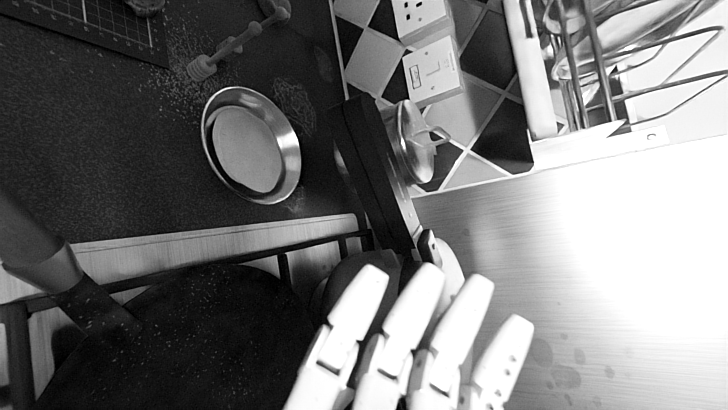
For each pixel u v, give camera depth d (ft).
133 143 0.901
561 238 1.439
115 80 0.890
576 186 1.402
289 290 1.075
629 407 1.333
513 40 0.944
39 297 0.613
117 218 0.835
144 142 0.927
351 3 1.993
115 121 0.871
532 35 0.890
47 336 0.671
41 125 0.737
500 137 1.566
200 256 0.993
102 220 0.806
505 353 0.361
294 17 1.701
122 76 0.907
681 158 1.221
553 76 1.170
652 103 1.285
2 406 0.603
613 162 1.330
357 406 0.307
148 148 0.934
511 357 0.357
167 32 1.051
